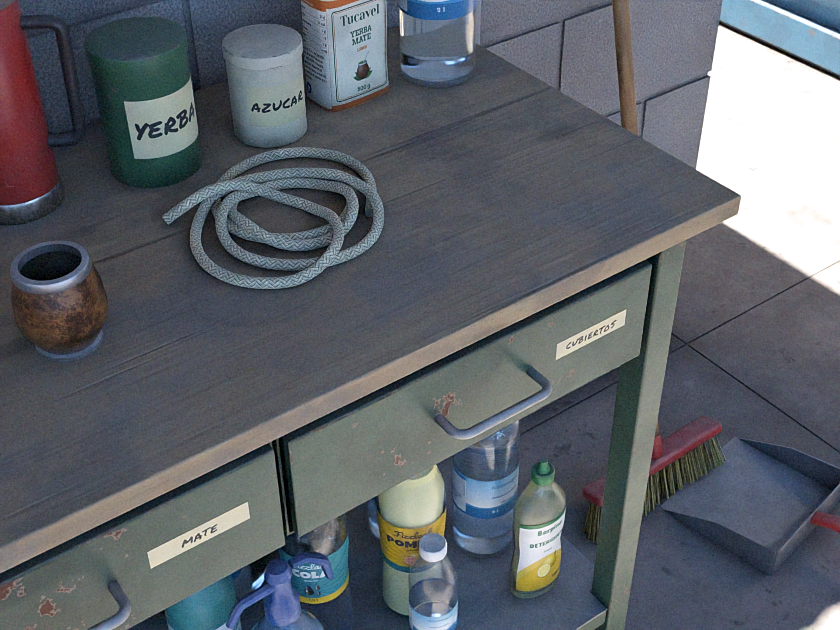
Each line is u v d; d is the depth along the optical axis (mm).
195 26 1406
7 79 1131
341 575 1546
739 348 2414
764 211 2805
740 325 2472
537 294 1124
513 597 1684
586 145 1335
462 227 1210
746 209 2812
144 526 1012
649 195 1253
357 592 1693
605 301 1259
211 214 1233
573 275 1145
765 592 1933
